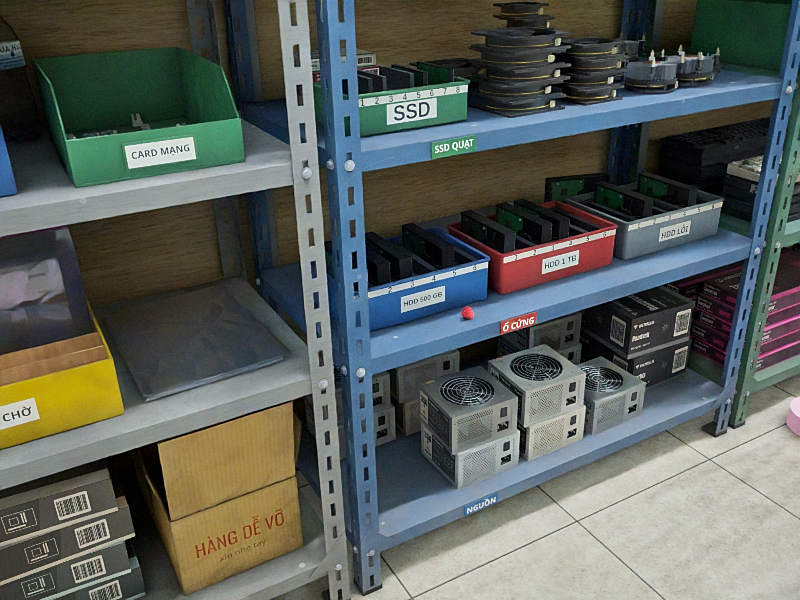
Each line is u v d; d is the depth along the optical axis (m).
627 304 1.755
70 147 0.919
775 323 1.837
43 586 1.174
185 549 1.235
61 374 1.019
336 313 1.190
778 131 1.506
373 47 1.515
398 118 1.160
